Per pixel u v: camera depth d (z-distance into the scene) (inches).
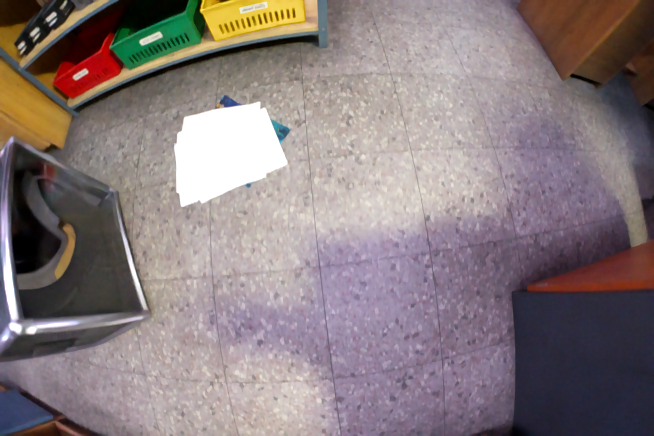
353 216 28.49
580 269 23.51
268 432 23.74
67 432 18.25
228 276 27.11
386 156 29.86
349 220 28.40
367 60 32.72
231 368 25.18
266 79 31.95
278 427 23.92
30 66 18.00
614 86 35.57
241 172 29.22
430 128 30.71
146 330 25.60
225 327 26.05
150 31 23.73
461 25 35.21
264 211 28.49
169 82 32.23
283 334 26.06
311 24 29.39
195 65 32.76
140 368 24.58
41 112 23.55
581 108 32.94
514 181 29.62
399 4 35.78
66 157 30.09
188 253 27.50
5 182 9.72
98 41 28.58
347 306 26.71
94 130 30.92
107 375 23.98
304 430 23.92
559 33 29.88
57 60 24.12
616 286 12.32
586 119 32.50
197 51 29.09
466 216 28.64
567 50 29.81
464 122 31.04
